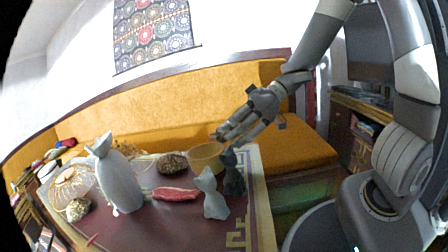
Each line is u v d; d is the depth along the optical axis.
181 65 1.157
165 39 1.116
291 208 0.758
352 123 0.945
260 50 1.111
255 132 0.378
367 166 0.724
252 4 1.032
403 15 0.072
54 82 1.149
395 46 0.117
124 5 0.924
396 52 0.120
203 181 0.217
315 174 0.664
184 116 1.302
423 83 0.085
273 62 1.132
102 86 1.275
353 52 0.710
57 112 1.375
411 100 0.114
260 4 1.030
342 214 0.240
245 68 1.153
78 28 0.905
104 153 0.219
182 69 1.169
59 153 1.033
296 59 0.345
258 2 1.023
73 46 1.000
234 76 1.177
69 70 1.130
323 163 0.643
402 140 0.141
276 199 0.737
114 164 0.232
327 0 0.193
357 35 0.628
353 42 0.678
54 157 0.907
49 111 1.258
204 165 0.345
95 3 0.816
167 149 0.939
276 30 1.122
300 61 0.338
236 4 1.034
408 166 0.116
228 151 0.283
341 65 1.205
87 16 0.869
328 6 0.200
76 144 1.474
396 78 0.140
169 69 1.162
